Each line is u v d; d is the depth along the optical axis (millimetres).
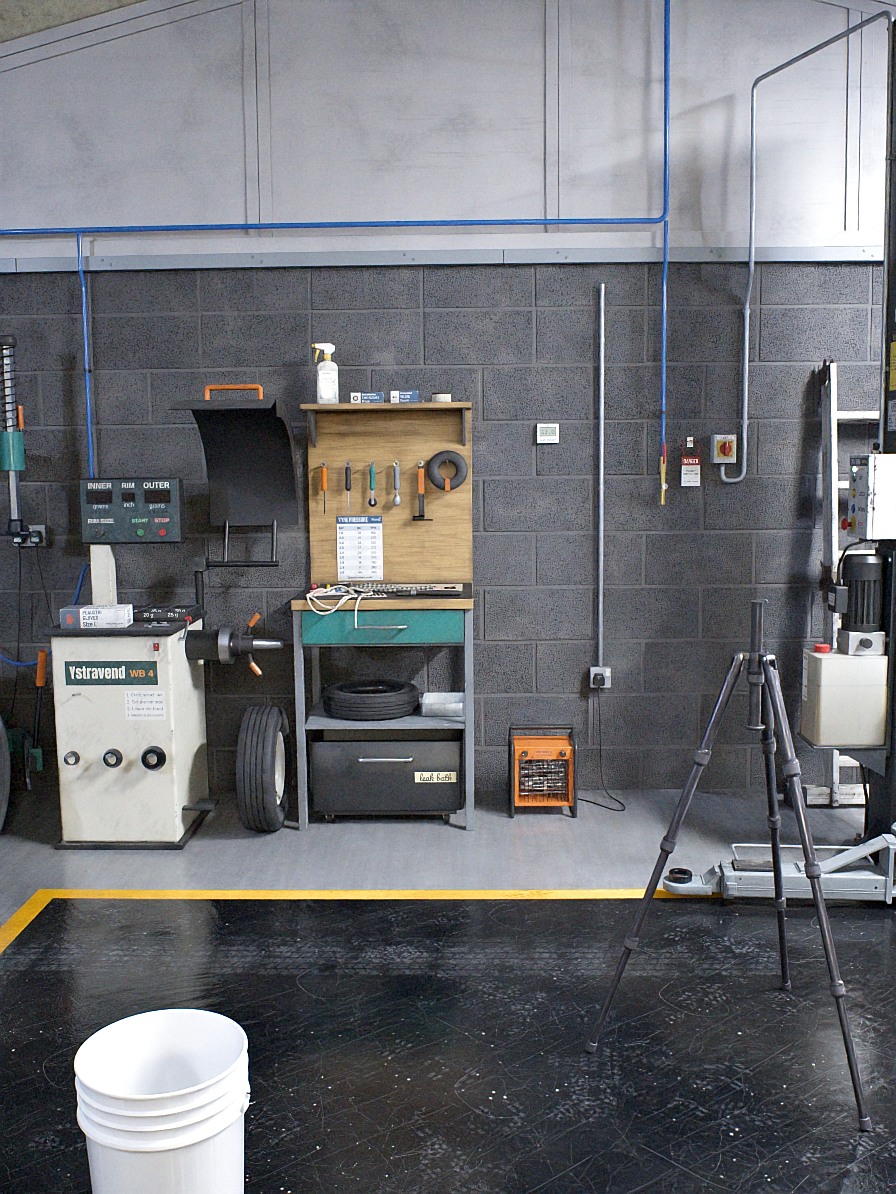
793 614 4648
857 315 4497
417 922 3395
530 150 4451
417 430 4565
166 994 2937
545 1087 2480
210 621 4696
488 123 4441
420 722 4231
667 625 4664
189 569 4674
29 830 4278
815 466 4573
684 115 4423
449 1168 2193
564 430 4575
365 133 4455
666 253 4402
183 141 4471
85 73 4446
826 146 4426
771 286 4490
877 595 3704
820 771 4725
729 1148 2244
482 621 4680
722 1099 2421
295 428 4596
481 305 4522
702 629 4664
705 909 3465
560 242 4474
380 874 3797
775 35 4379
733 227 4471
